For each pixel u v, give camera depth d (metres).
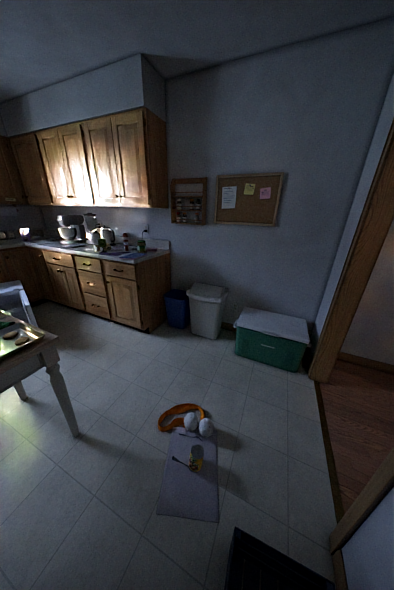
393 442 1.215
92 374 1.647
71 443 1.159
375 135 1.261
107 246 2.087
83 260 2.088
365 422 1.328
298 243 1.706
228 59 1.451
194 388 1.545
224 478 1.027
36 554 0.785
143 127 1.604
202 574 0.753
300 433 1.249
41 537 0.826
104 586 0.723
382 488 0.592
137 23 1.193
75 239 2.570
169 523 0.873
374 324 1.679
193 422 1.205
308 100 1.368
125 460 1.088
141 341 2.081
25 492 0.955
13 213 2.597
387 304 1.590
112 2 1.076
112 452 1.122
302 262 1.745
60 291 2.505
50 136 2.038
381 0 1.026
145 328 2.115
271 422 1.310
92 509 0.907
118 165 1.821
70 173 2.108
